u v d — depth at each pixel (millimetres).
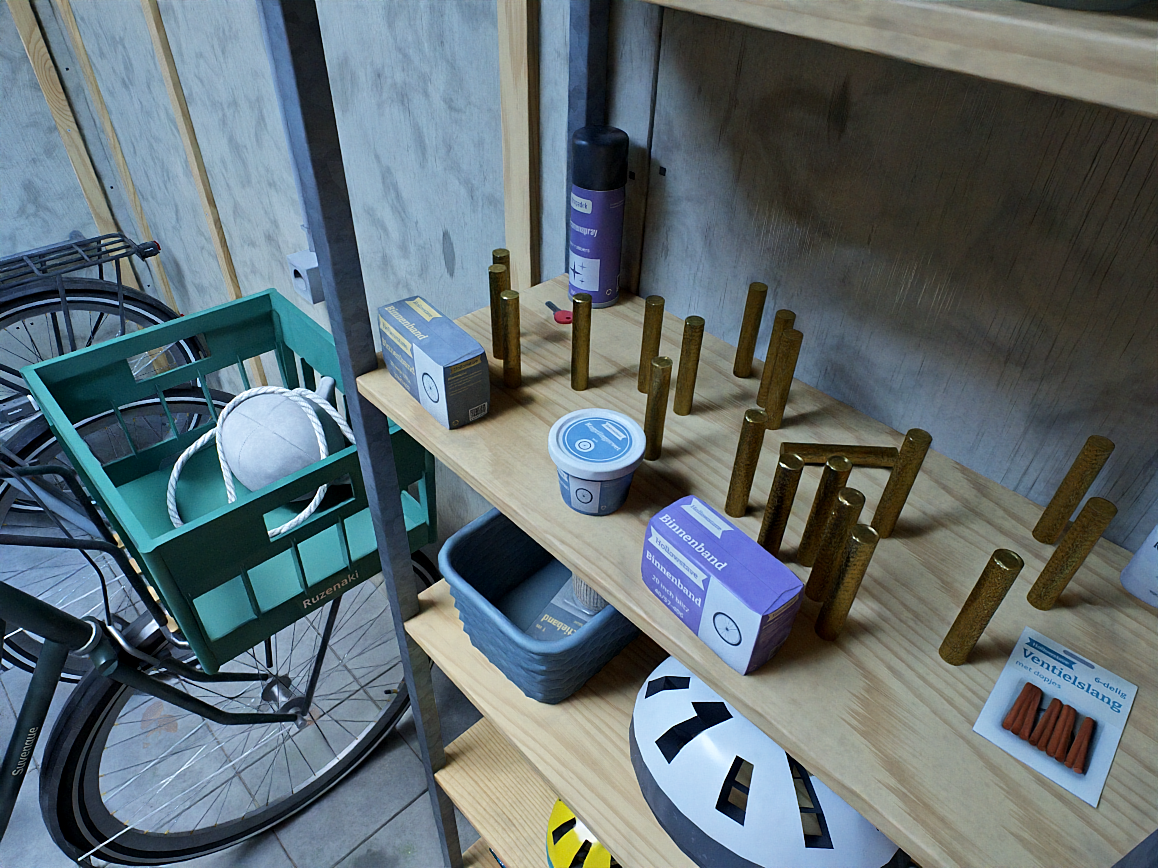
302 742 1657
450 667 814
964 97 473
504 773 1091
